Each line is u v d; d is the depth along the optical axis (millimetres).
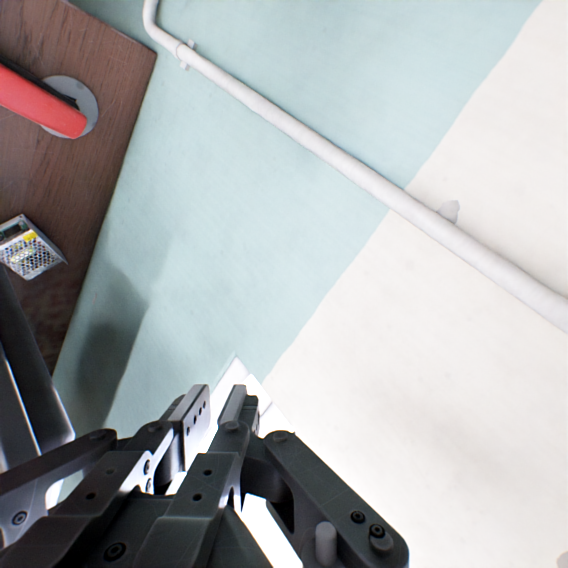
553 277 217
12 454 227
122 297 540
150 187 483
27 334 329
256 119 361
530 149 222
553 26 213
